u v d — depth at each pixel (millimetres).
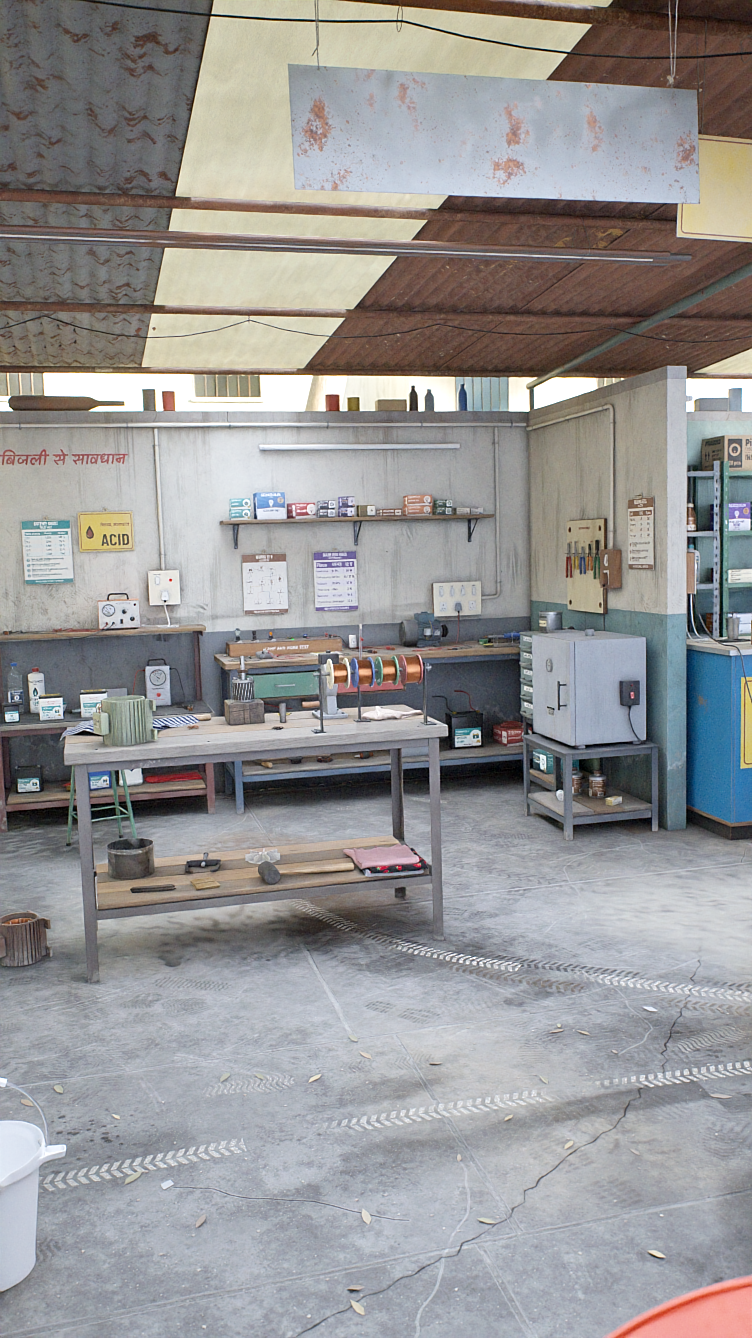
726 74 3017
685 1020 3279
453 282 4835
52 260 4336
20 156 3336
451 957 3834
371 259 4432
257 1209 2405
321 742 3799
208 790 6008
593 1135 2663
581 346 6178
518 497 6823
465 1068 3022
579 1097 2846
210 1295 2137
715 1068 2979
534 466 6725
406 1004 3454
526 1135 2672
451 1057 3089
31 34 2656
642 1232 2285
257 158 3403
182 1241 2302
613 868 4811
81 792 3631
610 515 5732
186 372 6184
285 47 2754
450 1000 3474
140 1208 2422
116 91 2974
